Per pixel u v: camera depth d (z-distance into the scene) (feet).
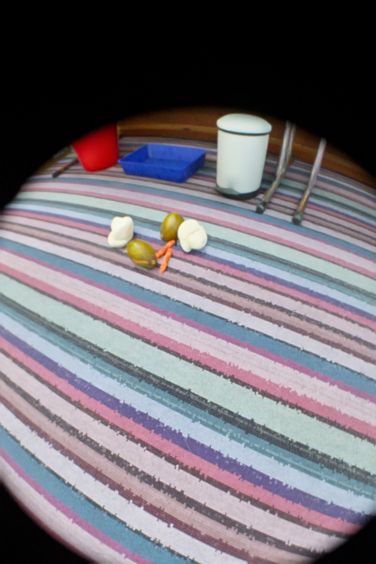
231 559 1.083
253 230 2.317
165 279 2.010
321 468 1.296
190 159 3.105
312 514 1.177
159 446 1.383
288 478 1.280
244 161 2.157
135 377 1.593
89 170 3.126
